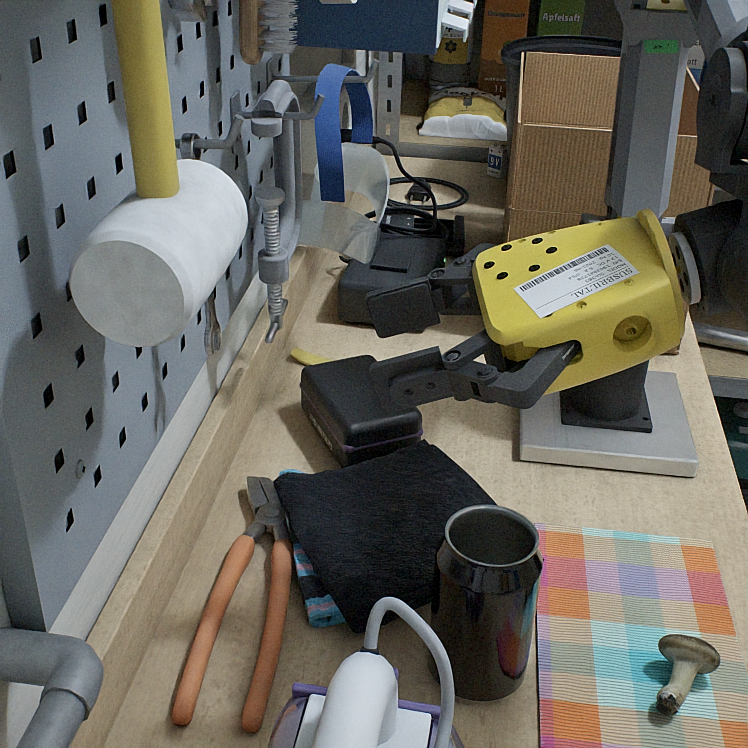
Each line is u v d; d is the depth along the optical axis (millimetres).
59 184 453
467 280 577
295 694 541
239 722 610
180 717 600
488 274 558
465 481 783
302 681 640
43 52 424
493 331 516
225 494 805
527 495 815
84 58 466
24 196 420
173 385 653
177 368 658
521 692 637
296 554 717
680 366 1006
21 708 513
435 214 1118
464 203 1384
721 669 654
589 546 757
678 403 911
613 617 692
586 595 711
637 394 869
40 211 437
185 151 544
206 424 786
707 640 676
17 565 467
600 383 858
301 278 1070
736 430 1877
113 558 627
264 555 743
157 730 604
